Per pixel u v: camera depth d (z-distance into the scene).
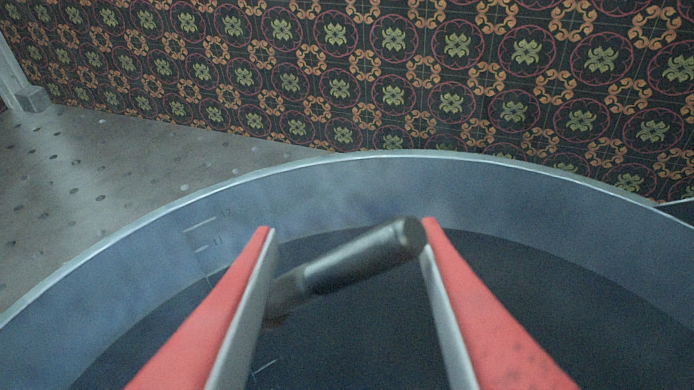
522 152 0.513
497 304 0.073
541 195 0.200
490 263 0.225
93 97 0.739
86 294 0.175
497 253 0.220
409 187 0.218
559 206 0.197
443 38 0.460
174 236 0.196
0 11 0.684
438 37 0.461
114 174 0.615
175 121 0.702
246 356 0.078
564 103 0.457
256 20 0.527
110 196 0.579
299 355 0.267
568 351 0.223
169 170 0.613
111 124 0.721
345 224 0.226
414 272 0.242
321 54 0.526
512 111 0.484
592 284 0.199
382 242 0.087
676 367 0.180
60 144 0.685
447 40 0.459
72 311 0.172
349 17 0.482
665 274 0.176
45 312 0.164
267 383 0.264
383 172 0.216
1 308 0.450
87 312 0.176
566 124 0.471
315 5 0.487
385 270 0.092
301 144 0.634
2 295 0.463
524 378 0.057
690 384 0.176
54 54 0.704
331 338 0.268
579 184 0.190
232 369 0.069
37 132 0.719
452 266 0.085
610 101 0.438
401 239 0.084
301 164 0.212
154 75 0.651
